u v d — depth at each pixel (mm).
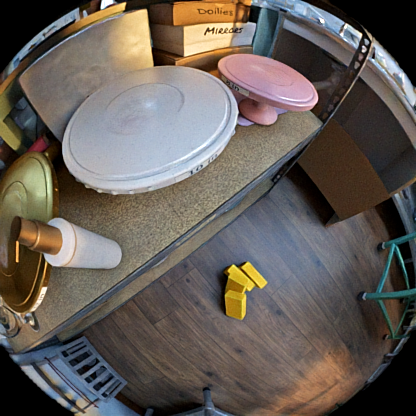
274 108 410
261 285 733
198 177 335
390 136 484
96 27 131
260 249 864
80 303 249
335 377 520
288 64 611
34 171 207
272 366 645
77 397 217
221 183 333
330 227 910
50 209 188
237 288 695
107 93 235
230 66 279
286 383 582
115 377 543
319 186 805
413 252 556
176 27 214
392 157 537
